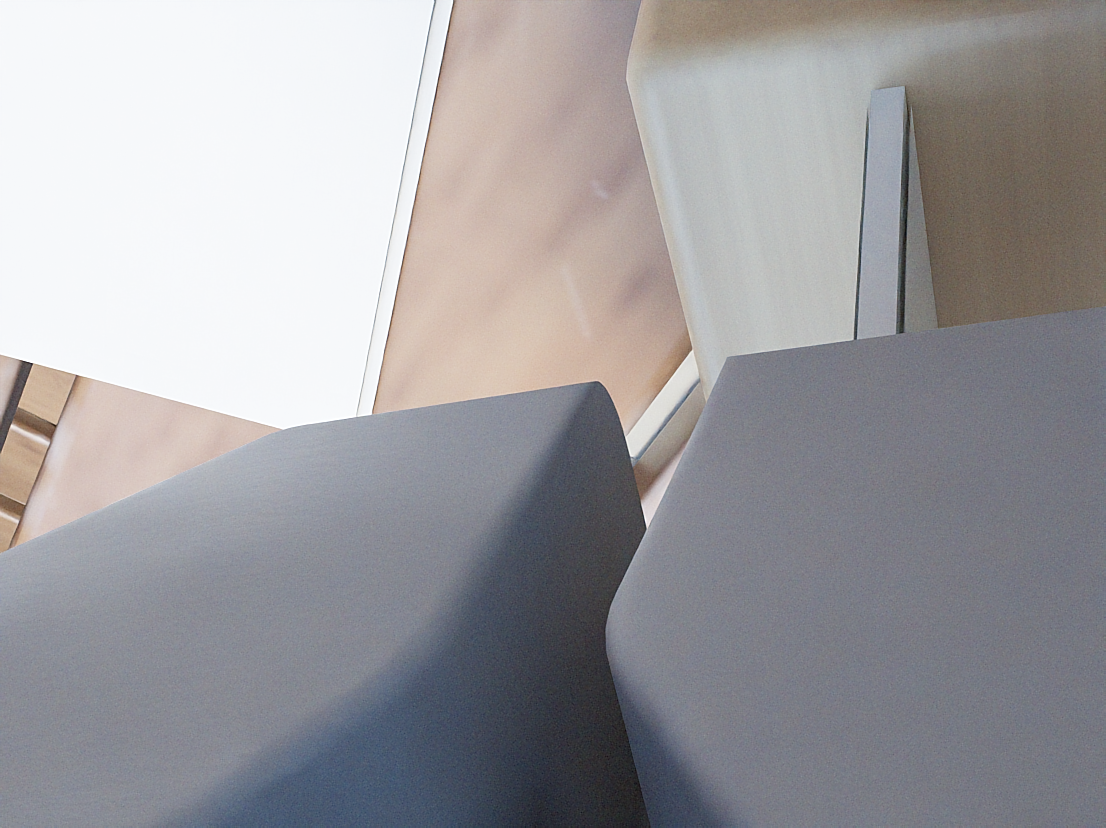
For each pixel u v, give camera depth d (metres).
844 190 0.138
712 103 0.134
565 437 0.051
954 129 0.132
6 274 0.195
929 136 0.133
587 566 0.052
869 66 0.130
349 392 0.199
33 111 0.178
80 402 0.211
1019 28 0.126
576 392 0.056
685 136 0.136
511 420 0.054
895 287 0.114
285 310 0.192
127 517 0.051
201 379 0.202
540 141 0.173
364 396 0.201
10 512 0.630
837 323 0.147
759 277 0.145
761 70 0.132
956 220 0.138
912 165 0.128
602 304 0.187
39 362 0.204
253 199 0.182
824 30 0.130
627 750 0.054
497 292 0.188
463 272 0.187
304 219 0.182
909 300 0.118
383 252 0.184
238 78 0.171
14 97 0.178
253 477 0.053
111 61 0.173
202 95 0.173
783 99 0.133
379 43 0.166
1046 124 0.131
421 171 0.178
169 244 0.188
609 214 0.178
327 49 0.167
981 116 0.131
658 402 0.215
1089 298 0.141
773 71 0.131
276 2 0.165
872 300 0.113
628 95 0.168
